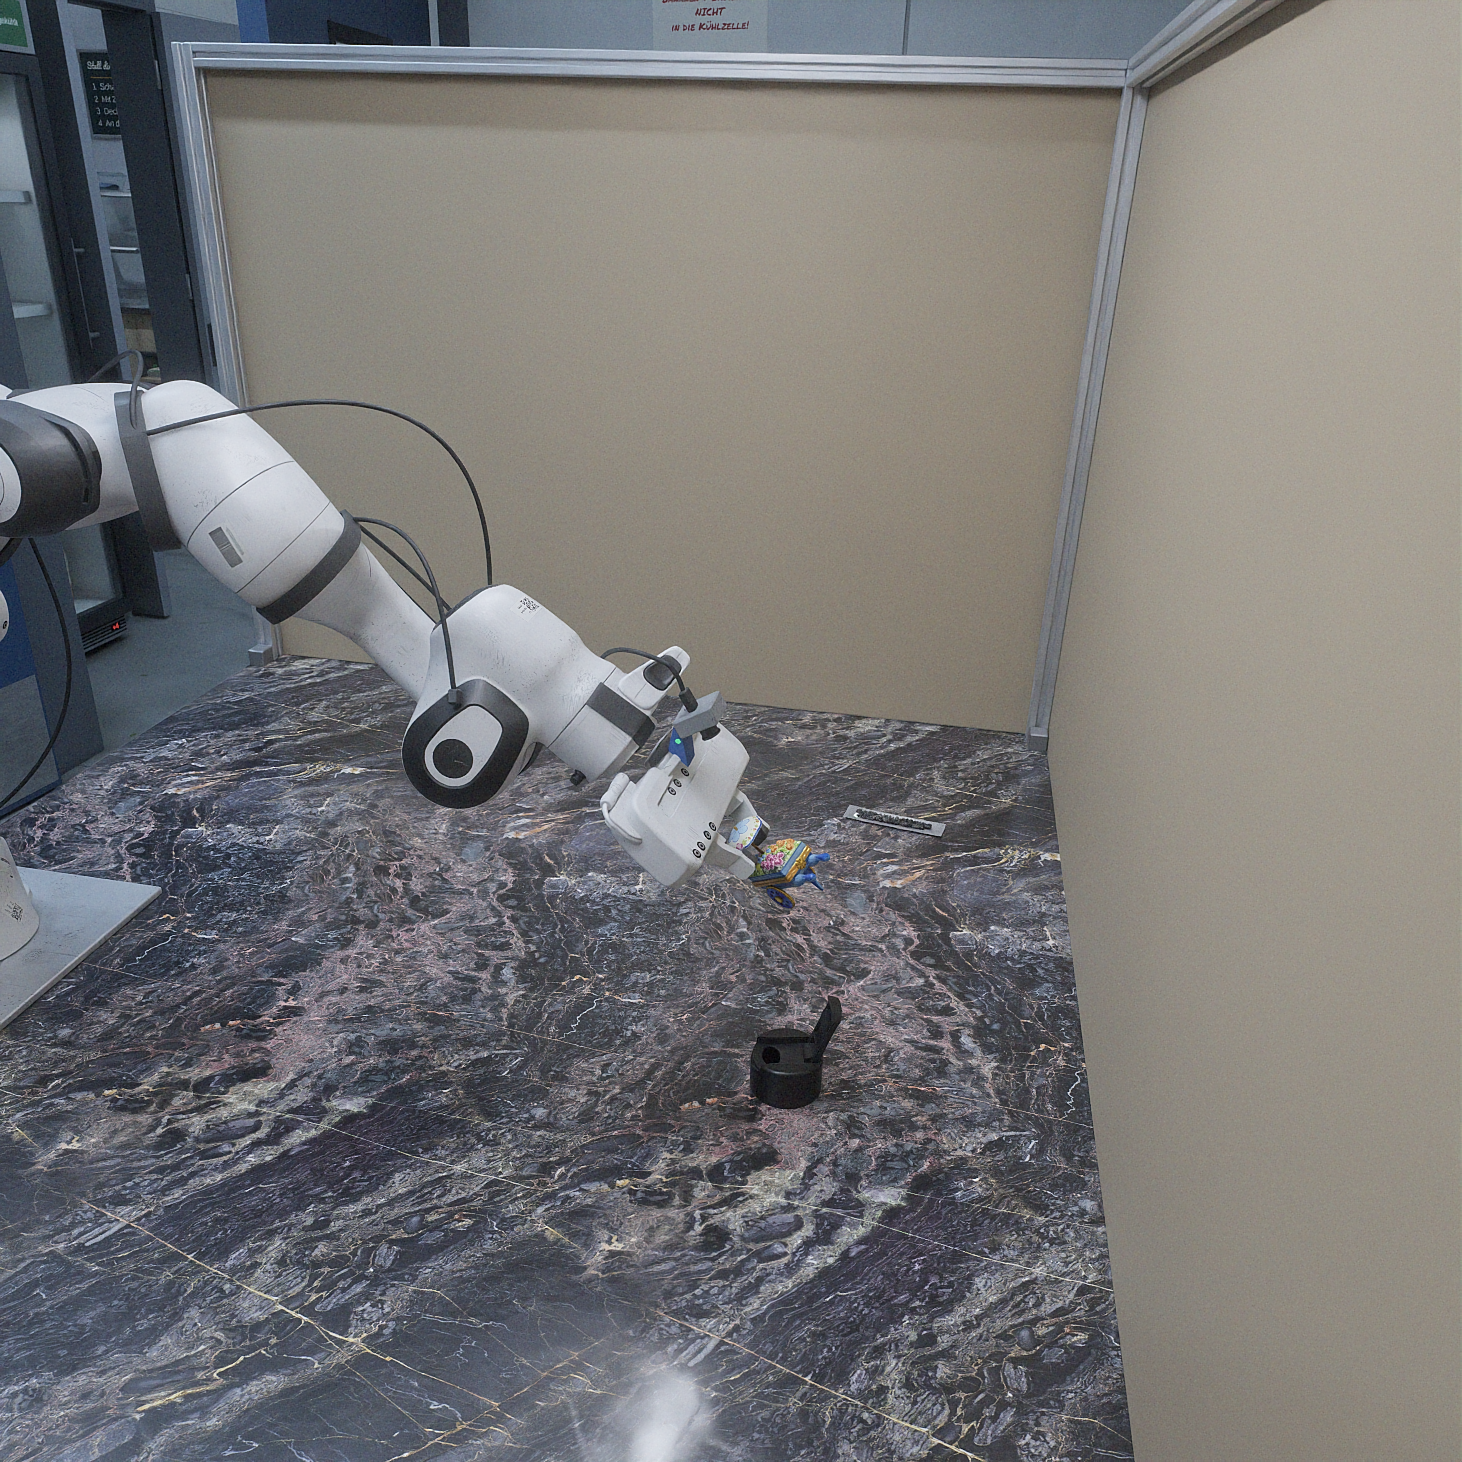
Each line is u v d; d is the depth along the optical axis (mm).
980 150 1498
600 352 1693
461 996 1181
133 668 3881
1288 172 735
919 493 1688
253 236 1721
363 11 1910
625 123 1565
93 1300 851
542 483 1790
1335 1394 463
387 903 1327
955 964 1257
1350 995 492
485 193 1635
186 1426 768
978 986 1224
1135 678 1077
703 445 1719
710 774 995
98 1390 789
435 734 918
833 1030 1038
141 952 1229
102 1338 824
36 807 1498
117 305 3885
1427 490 469
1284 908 588
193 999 1162
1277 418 699
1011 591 1719
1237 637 735
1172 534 978
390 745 1695
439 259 1684
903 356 1617
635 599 1838
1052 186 1499
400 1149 992
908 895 1378
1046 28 1971
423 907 1322
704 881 1391
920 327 1597
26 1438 757
